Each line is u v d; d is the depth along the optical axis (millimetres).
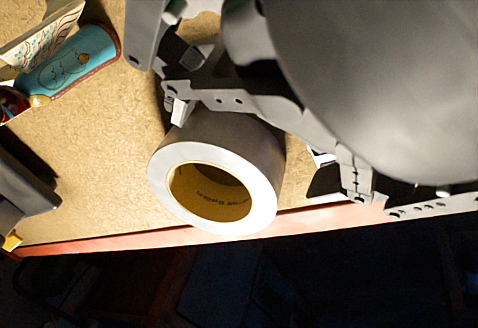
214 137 216
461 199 98
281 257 2264
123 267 1735
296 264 2287
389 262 1976
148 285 1498
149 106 263
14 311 1322
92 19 213
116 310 1475
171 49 116
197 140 214
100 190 388
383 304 2446
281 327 2195
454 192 98
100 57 208
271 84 84
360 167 96
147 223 418
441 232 1266
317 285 2460
